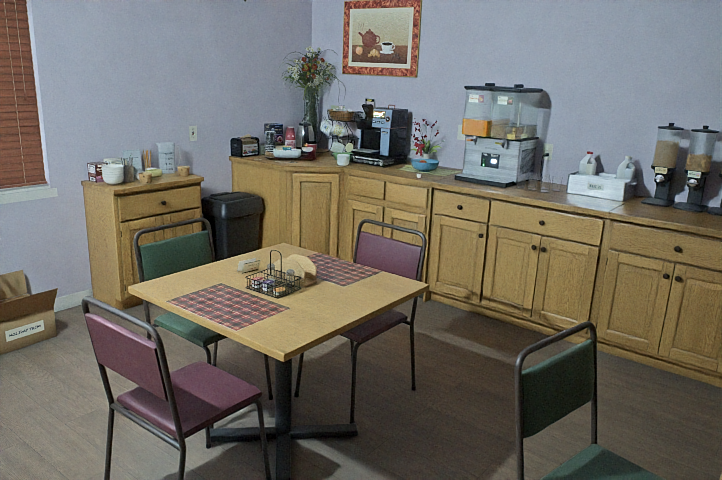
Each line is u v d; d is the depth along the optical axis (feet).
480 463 8.679
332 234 15.606
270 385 10.026
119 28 13.083
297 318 7.346
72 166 12.874
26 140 12.130
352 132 17.278
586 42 13.065
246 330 6.962
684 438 9.483
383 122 15.407
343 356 11.710
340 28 17.062
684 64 12.005
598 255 11.742
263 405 9.926
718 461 8.944
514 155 13.433
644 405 10.391
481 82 14.748
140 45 13.548
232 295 7.975
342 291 8.284
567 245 12.052
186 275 8.657
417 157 16.316
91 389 10.196
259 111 16.736
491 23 14.299
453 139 15.531
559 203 11.902
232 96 15.888
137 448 8.706
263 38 16.325
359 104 17.173
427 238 14.090
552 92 13.729
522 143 13.363
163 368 6.139
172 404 6.321
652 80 12.415
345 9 16.755
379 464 8.569
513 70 14.192
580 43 13.146
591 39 12.990
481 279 13.425
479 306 13.955
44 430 9.035
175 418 6.394
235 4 15.373
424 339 12.587
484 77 14.674
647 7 12.211
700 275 10.663
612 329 11.858
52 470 8.174
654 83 12.403
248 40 15.935
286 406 8.847
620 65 12.735
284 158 15.777
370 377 10.959
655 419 9.978
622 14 12.520
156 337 6.012
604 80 12.990
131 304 13.589
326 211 15.431
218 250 15.224
